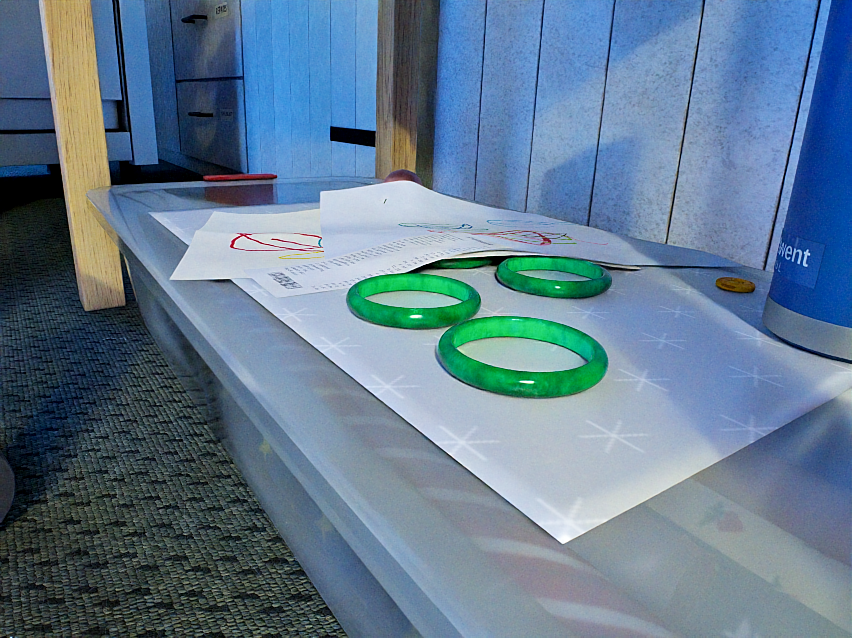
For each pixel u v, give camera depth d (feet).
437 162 3.099
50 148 4.210
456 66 2.857
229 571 1.101
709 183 1.936
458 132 2.924
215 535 1.191
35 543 1.139
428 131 3.119
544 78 2.428
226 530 1.207
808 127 0.867
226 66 5.333
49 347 2.029
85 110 2.169
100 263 2.351
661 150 2.057
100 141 2.228
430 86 3.044
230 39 5.150
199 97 6.130
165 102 7.301
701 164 1.947
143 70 4.527
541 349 0.857
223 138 5.702
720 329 0.969
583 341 0.822
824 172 0.826
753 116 1.786
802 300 0.874
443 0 2.854
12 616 0.972
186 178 6.381
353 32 3.494
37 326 2.207
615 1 2.113
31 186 5.506
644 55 2.048
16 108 4.096
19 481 1.320
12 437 1.488
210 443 1.511
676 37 1.942
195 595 1.042
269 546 1.170
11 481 1.141
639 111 2.101
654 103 2.048
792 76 1.677
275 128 4.646
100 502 1.268
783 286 0.911
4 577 1.052
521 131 2.582
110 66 4.353
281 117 4.521
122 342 2.099
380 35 2.885
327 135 3.961
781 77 1.702
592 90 2.248
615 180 2.232
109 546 1.144
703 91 1.900
